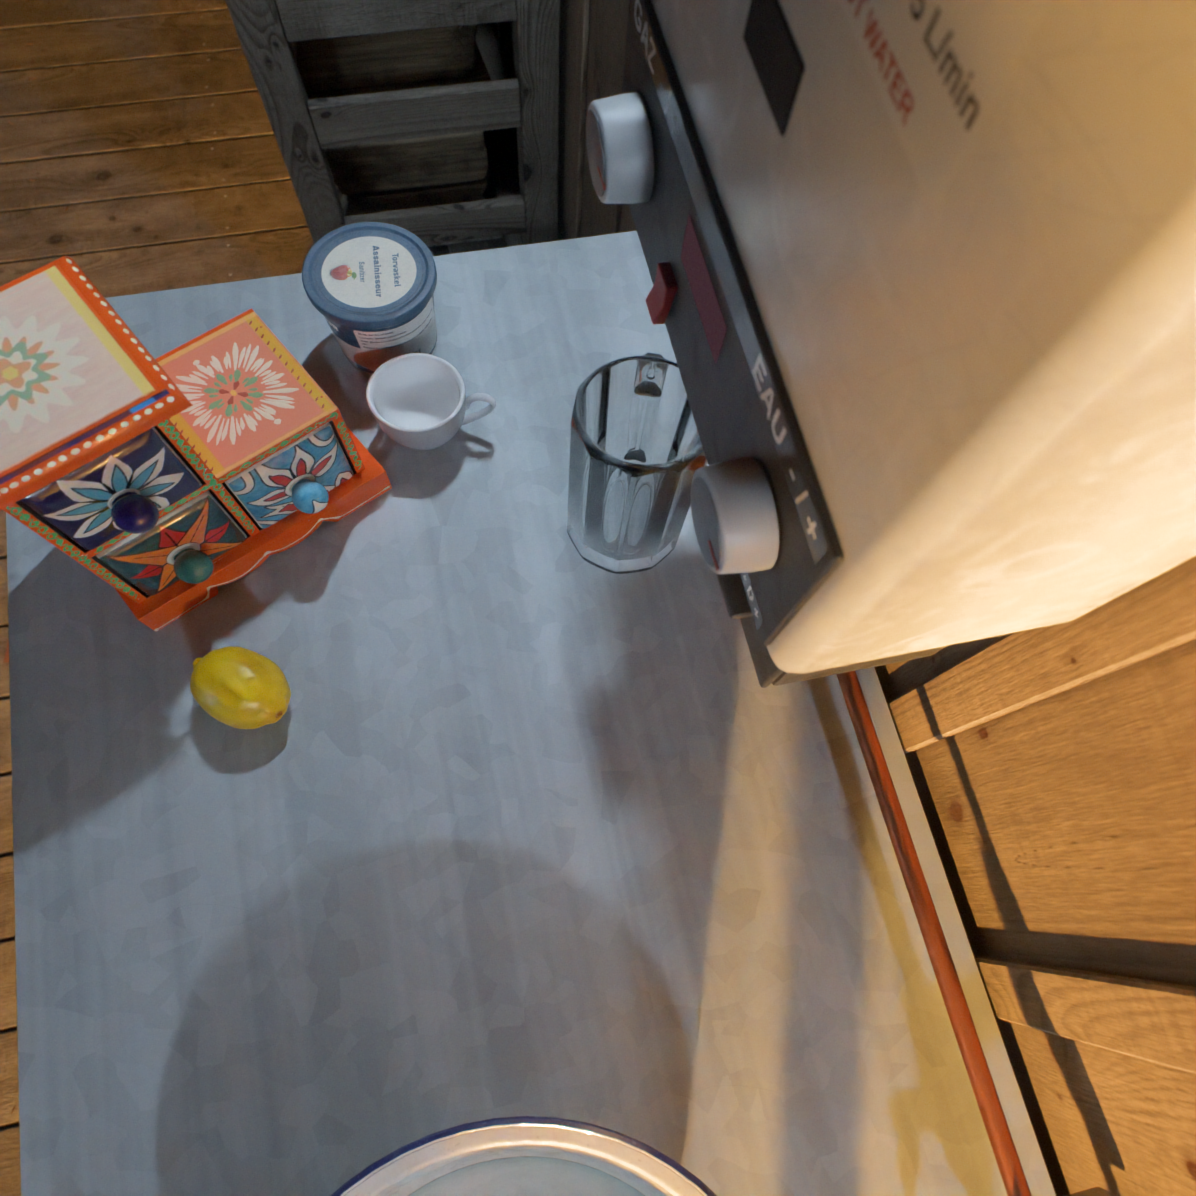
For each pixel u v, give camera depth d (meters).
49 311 0.479
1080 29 0.150
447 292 0.759
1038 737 0.496
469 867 0.605
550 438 0.718
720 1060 0.574
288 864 0.598
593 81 1.228
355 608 0.661
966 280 0.196
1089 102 0.151
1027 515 0.239
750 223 0.315
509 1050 0.569
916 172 0.206
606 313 0.762
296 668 0.643
